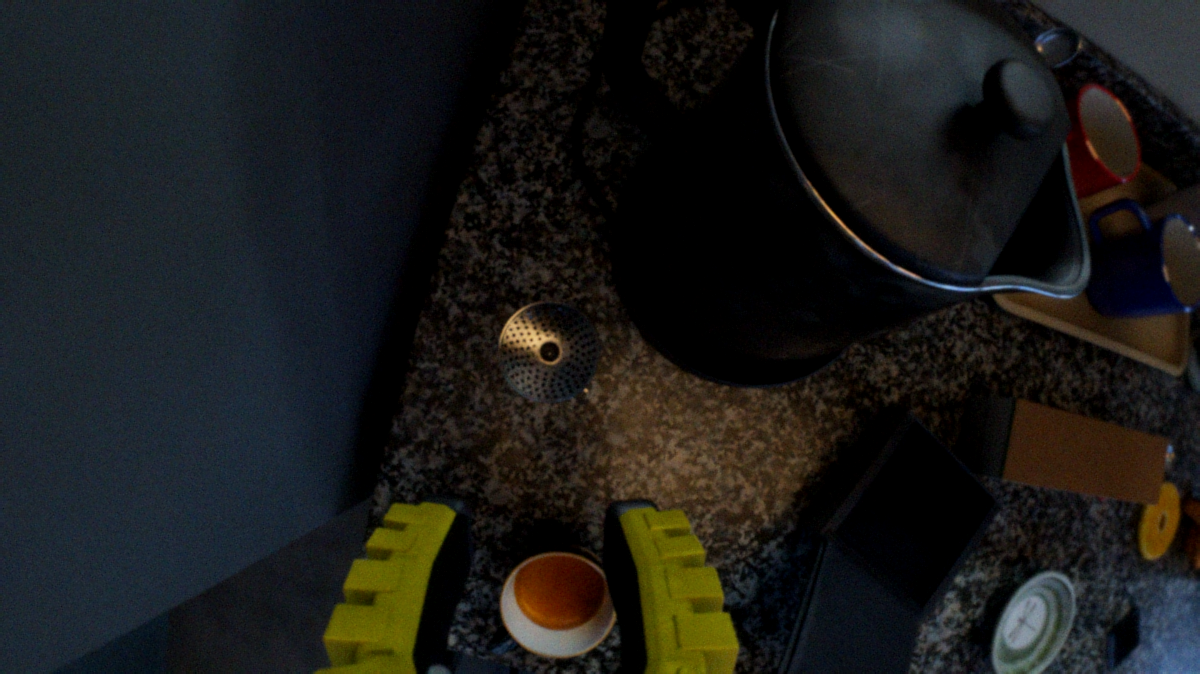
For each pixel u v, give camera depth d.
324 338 0.268
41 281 0.095
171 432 0.158
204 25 0.126
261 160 0.177
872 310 0.171
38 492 0.099
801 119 0.136
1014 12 0.309
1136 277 0.299
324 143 0.218
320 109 0.206
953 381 0.351
